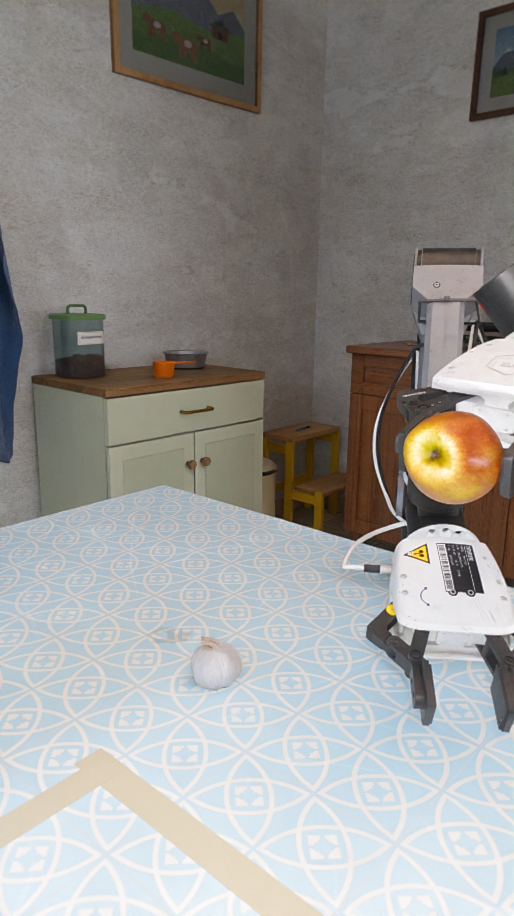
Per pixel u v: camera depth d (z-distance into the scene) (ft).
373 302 10.151
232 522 3.739
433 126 9.082
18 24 6.757
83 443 6.961
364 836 1.615
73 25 7.160
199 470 7.628
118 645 2.444
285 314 10.382
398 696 2.163
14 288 7.181
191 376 7.567
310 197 10.316
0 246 6.844
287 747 1.916
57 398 7.153
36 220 7.226
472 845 1.598
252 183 9.393
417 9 8.979
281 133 9.628
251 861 1.540
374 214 9.893
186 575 3.042
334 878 1.502
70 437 7.112
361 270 10.199
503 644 1.832
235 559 3.229
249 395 8.006
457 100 8.813
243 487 8.218
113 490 6.801
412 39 9.087
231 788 1.759
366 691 2.186
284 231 10.033
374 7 9.377
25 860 1.540
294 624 2.611
